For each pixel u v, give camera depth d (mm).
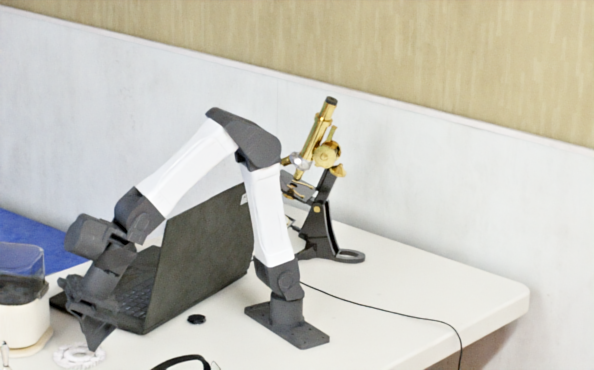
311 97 3338
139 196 2607
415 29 3113
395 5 3131
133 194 2601
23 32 3936
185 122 3620
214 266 2882
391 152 3230
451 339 2807
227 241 2883
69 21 3809
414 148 3186
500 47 2988
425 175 3186
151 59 3641
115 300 2645
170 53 3593
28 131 4028
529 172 3010
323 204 3101
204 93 3553
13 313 2636
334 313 2877
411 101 3169
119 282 2953
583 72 2877
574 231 2976
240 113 3493
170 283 2753
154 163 3730
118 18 3693
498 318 2922
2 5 3973
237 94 3483
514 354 3152
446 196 3163
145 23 3634
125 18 3676
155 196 2561
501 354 3175
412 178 3211
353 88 3263
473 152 3088
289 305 2765
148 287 2931
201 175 2600
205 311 2873
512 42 2966
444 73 3094
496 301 2945
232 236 2893
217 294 2950
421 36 3108
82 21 3783
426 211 3209
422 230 3229
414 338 2779
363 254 3135
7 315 2638
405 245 3214
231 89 3492
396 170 3234
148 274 2996
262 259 2732
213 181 3609
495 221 3097
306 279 3030
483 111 3055
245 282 3009
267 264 2718
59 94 3903
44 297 2710
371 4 3171
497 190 3073
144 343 2733
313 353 2711
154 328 2784
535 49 2935
